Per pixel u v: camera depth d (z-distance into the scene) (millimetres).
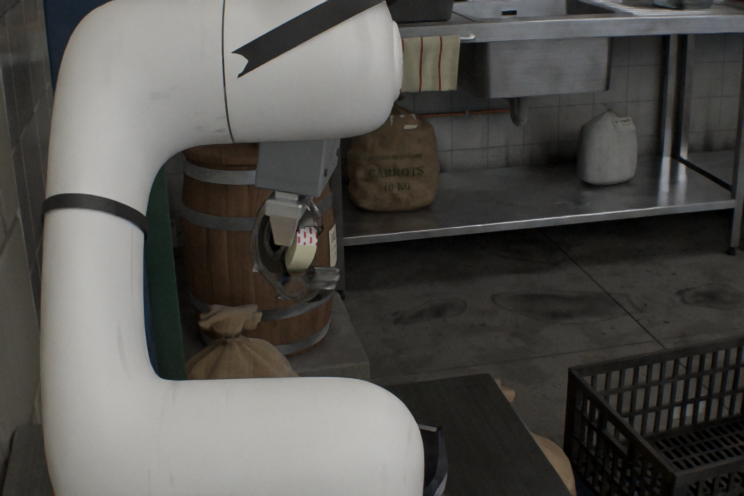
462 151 3908
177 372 1292
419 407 973
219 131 486
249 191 2234
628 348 2919
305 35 463
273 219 729
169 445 418
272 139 498
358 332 3079
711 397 2054
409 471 433
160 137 478
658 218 3980
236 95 470
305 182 719
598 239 3775
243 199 2236
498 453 890
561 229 3889
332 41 465
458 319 3147
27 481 858
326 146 714
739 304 3179
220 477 414
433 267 3558
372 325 3123
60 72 474
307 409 428
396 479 427
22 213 1151
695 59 3978
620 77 3938
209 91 468
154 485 413
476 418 949
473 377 1027
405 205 3438
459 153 3908
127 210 462
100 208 447
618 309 3178
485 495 830
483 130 3896
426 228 3303
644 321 3087
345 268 3571
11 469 876
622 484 1758
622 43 3889
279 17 466
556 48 3254
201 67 464
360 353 2426
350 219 3406
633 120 4014
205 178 2256
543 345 2958
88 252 440
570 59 3279
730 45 3989
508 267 3539
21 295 1096
